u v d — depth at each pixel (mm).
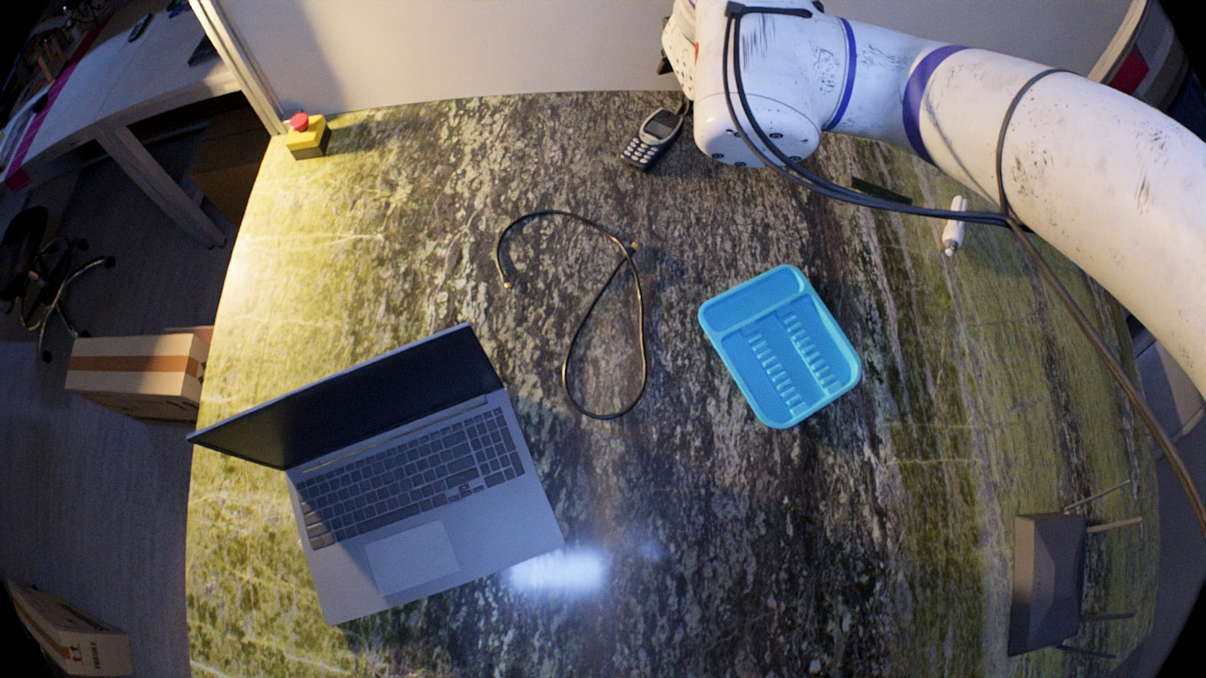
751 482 693
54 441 1403
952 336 783
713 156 401
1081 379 755
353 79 871
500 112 939
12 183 1002
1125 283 143
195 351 1152
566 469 697
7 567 1072
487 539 647
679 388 743
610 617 624
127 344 1126
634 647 609
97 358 1104
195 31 1096
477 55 860
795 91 332
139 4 1265
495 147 905
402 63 855
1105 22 602
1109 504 660
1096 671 529
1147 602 562
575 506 679
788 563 651
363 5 721
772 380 739
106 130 1036
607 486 690
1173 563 1030
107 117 987
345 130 927
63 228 1820
